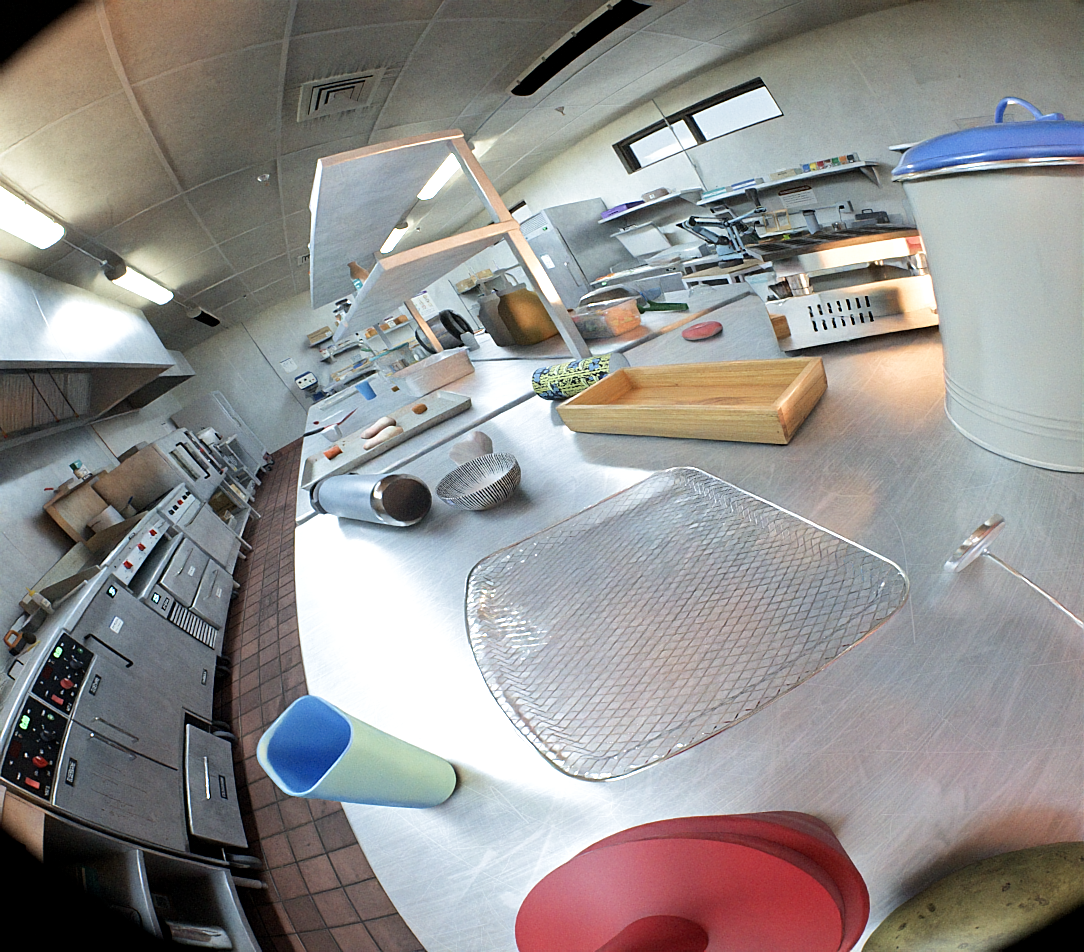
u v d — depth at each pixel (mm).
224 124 994
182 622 1417
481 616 327
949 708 132
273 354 6049
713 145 2708
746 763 152
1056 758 72
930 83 1197
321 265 1318
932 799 90
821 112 1896
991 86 936
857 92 1586
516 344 1684
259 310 5562
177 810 427
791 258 540
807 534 292
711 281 3420
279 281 4554
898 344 524
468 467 547
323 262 1289
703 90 2267
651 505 397
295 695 1262
